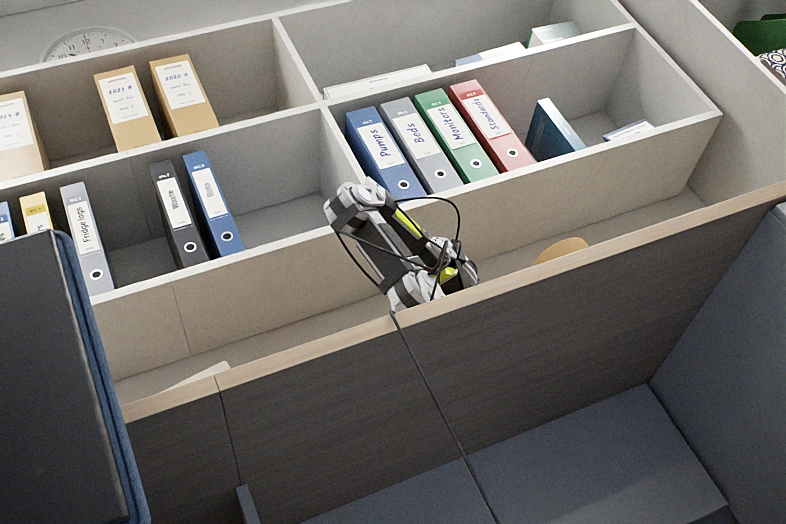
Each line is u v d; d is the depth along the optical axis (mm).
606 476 1695
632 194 2139
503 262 2085
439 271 1243
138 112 1924
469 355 1302
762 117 1953
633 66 2251
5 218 1704
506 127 1950
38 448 884
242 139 1916
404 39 2382
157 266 2017
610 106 2405
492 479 1677
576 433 1749
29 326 957
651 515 1651
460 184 1833
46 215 1714
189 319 1752
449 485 1664
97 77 1989
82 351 946
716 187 2175
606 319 1427
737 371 1539
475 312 1189
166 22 2573
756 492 1594
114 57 2025
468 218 1898
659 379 1796
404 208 1770
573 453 1721
